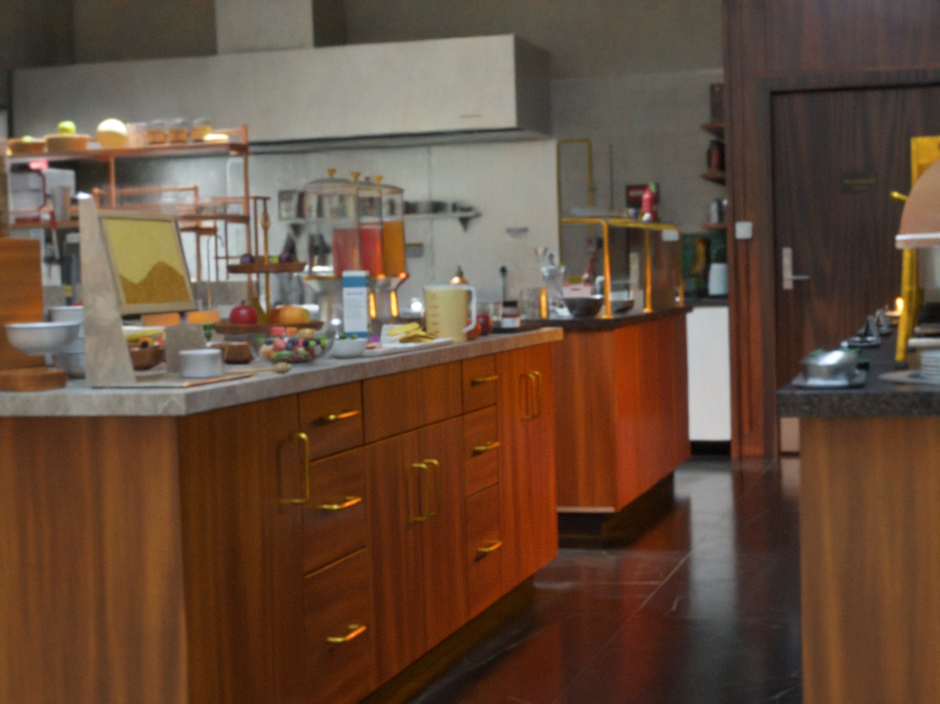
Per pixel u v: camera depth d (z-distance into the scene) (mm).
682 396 8617
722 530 7042
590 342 6965
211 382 3287
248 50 11463
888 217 9522
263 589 3419
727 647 4874
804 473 2635
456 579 4724
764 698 4285
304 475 3642
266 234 5127
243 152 7881
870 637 2620
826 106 9584
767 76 9580
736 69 9626
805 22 9515
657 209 8533
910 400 2566
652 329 7802
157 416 3060
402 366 4193
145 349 3767
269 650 3444
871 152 9529
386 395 4171
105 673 3117
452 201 11891
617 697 4341
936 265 3115
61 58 12467
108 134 7954
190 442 3105
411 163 11960
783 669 4587
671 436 8271
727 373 9741
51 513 3130
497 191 11797
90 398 3062
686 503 7881
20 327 3331
